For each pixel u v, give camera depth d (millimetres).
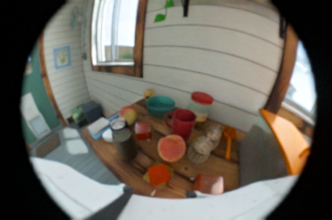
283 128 131
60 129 1001
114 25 580
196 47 349
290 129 125
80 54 1023
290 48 111
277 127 136
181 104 522
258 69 252
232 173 206
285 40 114
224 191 161
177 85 483
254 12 142
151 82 560
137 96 685
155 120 418
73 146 854
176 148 220
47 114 738
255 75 269
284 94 200
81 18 537
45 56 468
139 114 445
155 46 439
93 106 1077
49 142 690
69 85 1044
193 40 340
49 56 533
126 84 695
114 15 510
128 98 760
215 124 425
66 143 841
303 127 146
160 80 522
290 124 147
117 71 660
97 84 1037
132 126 367
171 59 433
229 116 406
